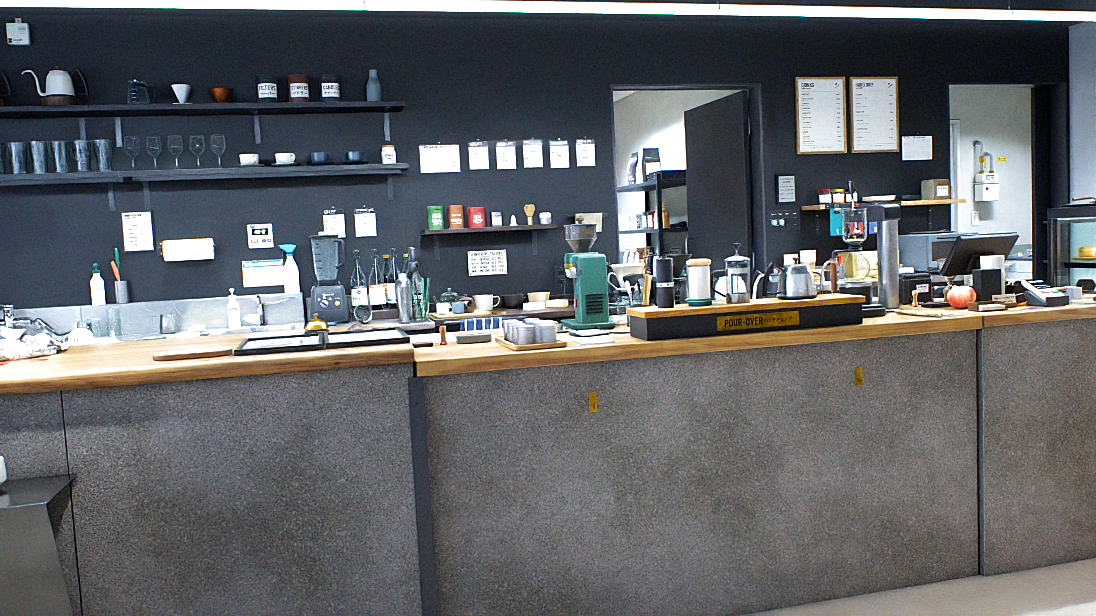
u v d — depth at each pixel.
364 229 4.767
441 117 4.831
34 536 2.100
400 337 2.558
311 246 4.708
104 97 4.418
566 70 4.983
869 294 3.134
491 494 2.661
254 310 4.591
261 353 2.459
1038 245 5.994
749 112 5.404
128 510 2.387
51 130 4.369
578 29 4.985
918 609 2.866
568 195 5.033
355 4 2.752
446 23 4.805
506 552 2.684
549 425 2.692
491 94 4.889
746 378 2.842
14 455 2.310
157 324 4.481
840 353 2.919
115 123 4.432
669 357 2.773
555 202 5.017
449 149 4.850
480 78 4.869
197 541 2.436
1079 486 3.171
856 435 2.954
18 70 4.317
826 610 2.894
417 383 2.552
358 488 2.534
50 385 2.265
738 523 2.868
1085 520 3.188
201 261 4.579
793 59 5.318
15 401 2.302
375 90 4.589
